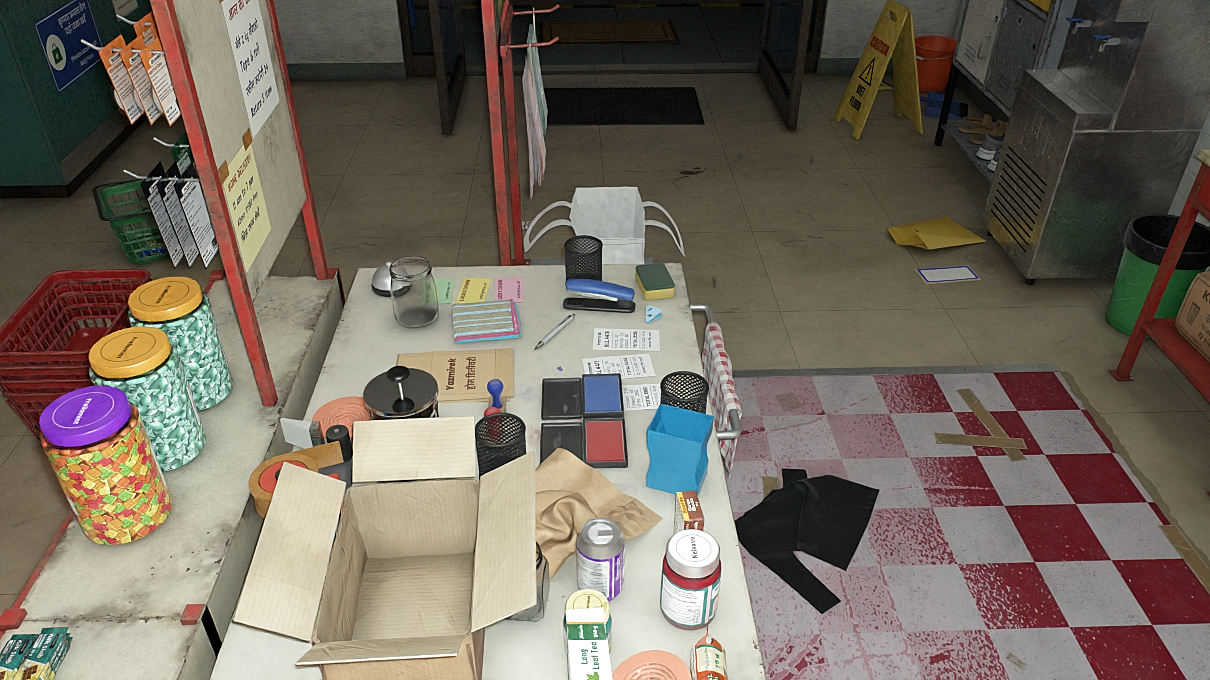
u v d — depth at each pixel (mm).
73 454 1217
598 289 1839
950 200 4005
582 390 1630
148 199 1399
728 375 1766
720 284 3433
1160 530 2423
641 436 1554
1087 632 2159
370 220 3848
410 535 1310
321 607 1086
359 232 3762
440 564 1320
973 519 2455
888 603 2228
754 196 4035
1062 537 2403
